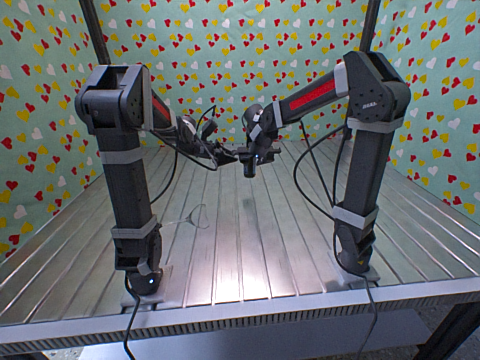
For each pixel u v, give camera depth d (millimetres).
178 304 442
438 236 599
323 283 479
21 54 625
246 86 1142
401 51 885
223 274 502
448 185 723
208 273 505
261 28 1023
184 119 671
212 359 748
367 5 1020
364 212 419
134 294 430
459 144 680
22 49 629
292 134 1299
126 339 384
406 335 804
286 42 1061
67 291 471
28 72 643
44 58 702
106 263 535
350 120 372
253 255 550
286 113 495
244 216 688
